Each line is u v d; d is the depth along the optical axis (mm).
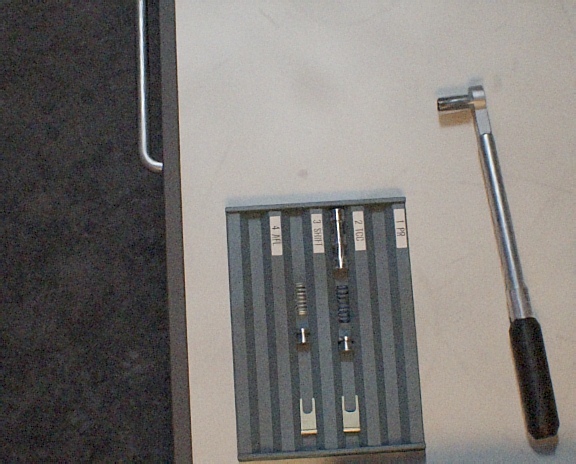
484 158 1023
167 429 1906
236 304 999
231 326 999
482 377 992
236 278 1004
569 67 1061
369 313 995
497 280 1013
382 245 1016
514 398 987
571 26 1071
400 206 1018
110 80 2059
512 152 1041
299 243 1018
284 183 1038
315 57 1067
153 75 2060
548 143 1043
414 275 1015
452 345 999
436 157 1041
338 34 1073
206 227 1029
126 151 2026
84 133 2036
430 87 1058
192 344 1004
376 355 987
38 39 2082
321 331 992
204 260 1022
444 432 981
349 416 976
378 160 1042
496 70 1061
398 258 1006
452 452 977
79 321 1953
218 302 1012
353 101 1056
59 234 1991
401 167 1040
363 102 1056
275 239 1012
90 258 1980
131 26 2085
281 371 984
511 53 1065
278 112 1055
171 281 1012
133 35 2080
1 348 1943
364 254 1008
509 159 1040
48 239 1989
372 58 1066
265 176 1040
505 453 975
